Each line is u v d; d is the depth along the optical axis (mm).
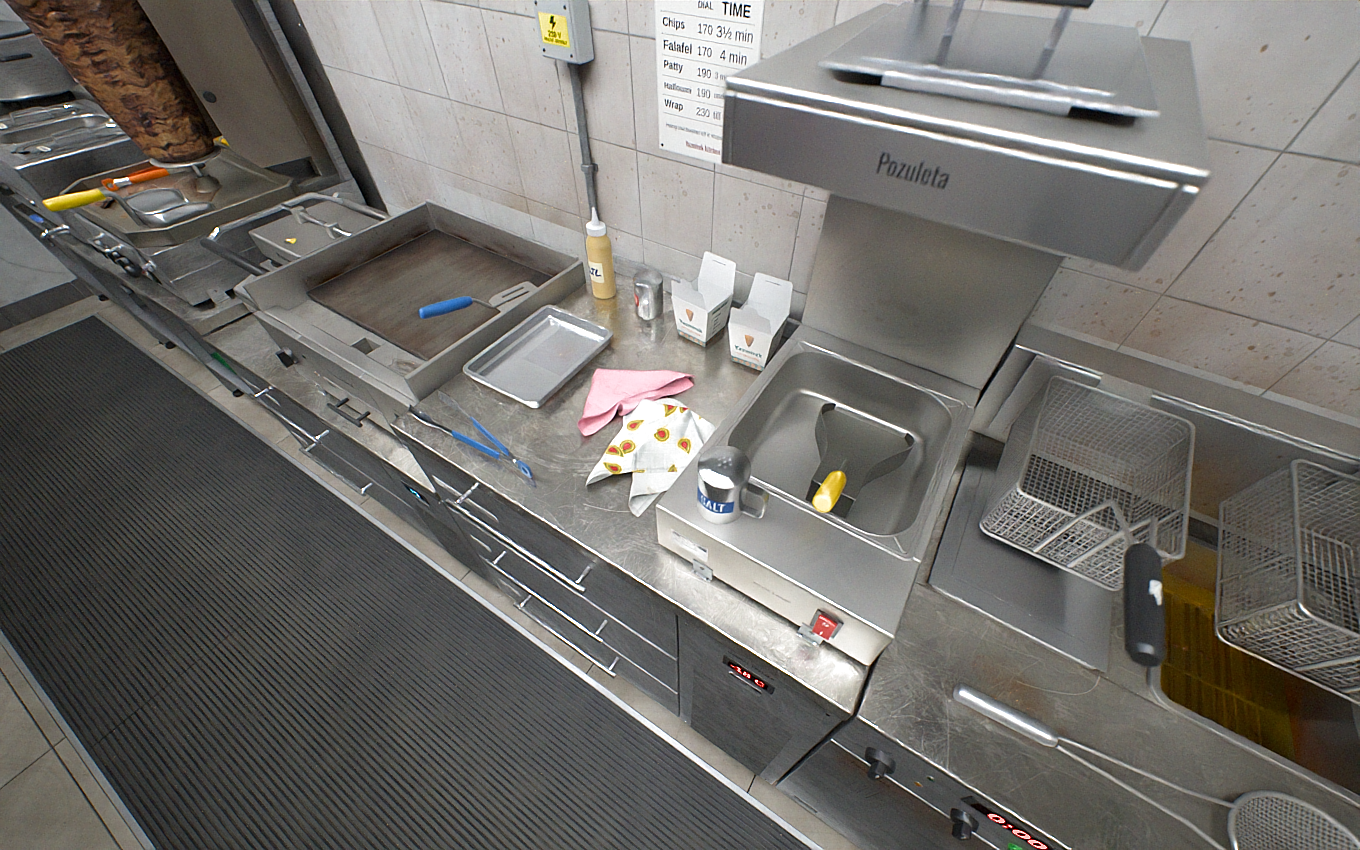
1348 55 539
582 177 1218
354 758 1365
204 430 2116
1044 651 704
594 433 953
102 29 1251
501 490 864
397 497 1482
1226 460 720
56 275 2590
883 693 664
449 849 1243
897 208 415
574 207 1298
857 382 929
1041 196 358
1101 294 801
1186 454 681
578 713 1445
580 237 1357
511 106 1195
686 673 980
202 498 1894
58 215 1641
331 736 1398
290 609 1628
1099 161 330
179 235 1404
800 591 639
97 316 2605
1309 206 623
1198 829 561
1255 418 724
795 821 1292
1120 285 780
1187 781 607
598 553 789
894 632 596
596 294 1236
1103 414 761
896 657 695
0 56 1936
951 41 460
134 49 1308
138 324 2568
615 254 1295
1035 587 756
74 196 1294
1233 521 724
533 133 1212
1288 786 605
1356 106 558
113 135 1712
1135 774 610
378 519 1849
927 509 708
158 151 1461
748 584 708
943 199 392
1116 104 350
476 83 1207
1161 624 432
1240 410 735
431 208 1451
